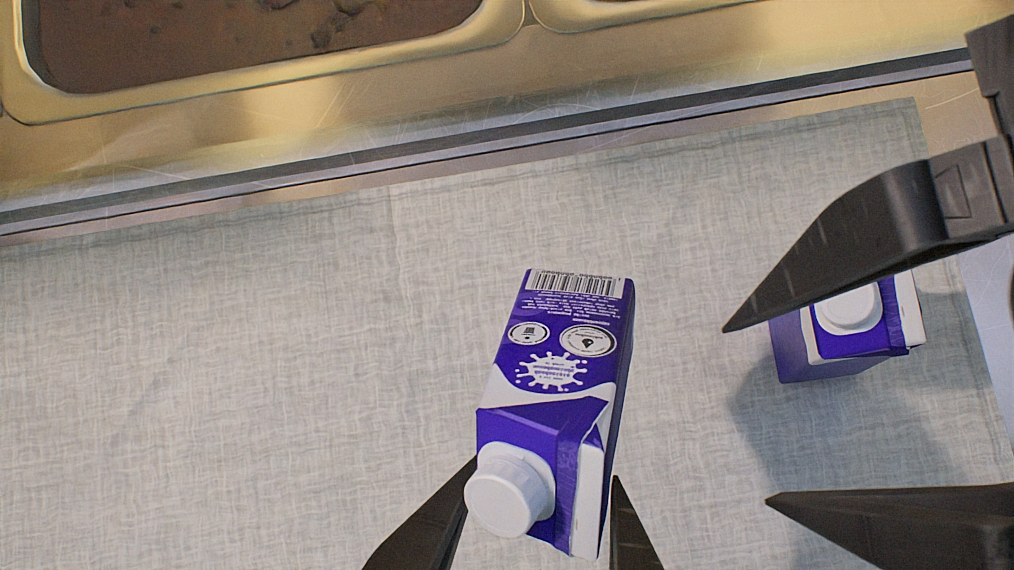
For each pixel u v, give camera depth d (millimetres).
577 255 578
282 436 566
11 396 580
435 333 573
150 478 565
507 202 588
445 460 557
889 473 541
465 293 577
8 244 602
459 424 561
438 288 578
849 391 552
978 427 544
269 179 601
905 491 271
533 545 544
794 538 537
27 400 579
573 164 590
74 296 591
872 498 272
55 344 585
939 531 233
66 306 590
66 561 558
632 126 595
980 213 226
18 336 588
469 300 576
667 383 559
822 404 551
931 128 583
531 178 590
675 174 585
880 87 590
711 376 558
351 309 579
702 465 548
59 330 587
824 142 584
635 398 558
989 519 228
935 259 268
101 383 579
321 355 574
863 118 586
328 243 589
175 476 564
